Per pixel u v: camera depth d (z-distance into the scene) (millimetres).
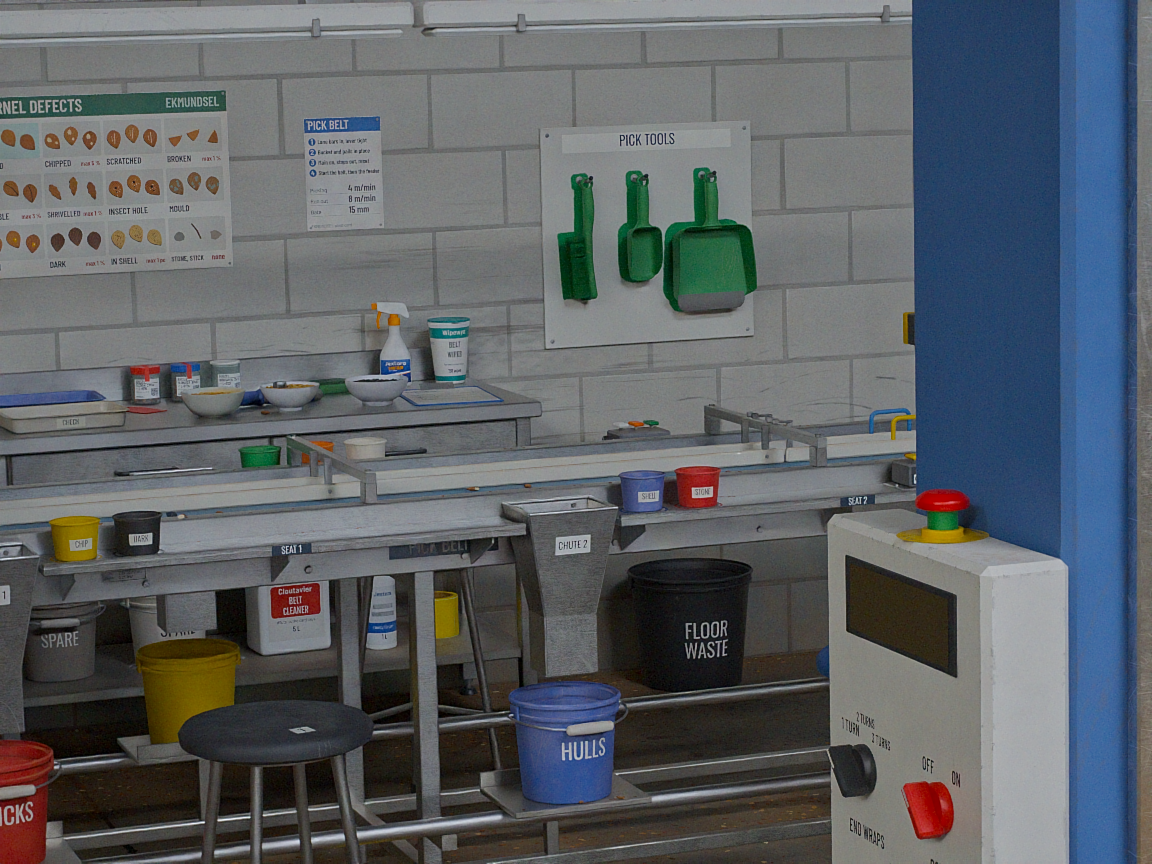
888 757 2210
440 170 7950
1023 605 2059
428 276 7974
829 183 8349
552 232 8069
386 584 7569
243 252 7791
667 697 6636
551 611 5649
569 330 8120
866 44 8338
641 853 5925
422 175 7935
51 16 5555
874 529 2217
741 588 8029
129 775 7278
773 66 8248
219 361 7690
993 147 2137
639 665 8324
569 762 5657
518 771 5839
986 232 2156
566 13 5905
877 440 6368
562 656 5670
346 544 5464
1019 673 2065
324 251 7865
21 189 7567
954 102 2188
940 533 2163
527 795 5718
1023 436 2125
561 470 6012
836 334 8412
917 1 2232
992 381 2163
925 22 2223
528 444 7498
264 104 7763
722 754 7338
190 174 7713
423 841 5756
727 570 8238
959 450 2219
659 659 8030
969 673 2077
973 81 2158
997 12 2117
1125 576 2097
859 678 2248
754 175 8267
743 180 8245
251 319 7821
